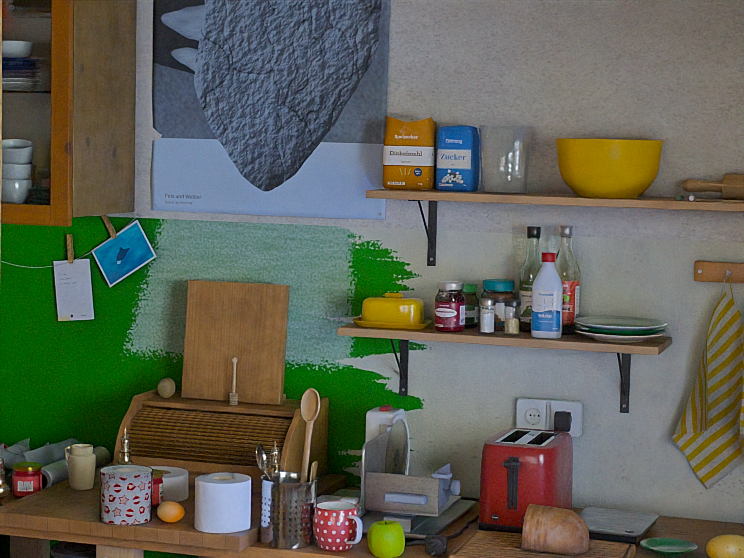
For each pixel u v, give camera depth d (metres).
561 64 3.800
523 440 3.639
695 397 3.702
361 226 3.977
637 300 3.787
